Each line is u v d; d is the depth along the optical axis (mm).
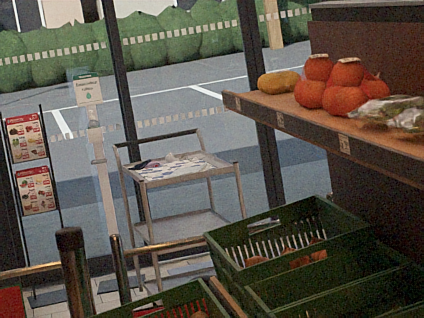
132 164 6518
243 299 3458
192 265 7789
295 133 2890
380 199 3408
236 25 7939
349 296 3001
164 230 6326
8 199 7896
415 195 3089
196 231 6164
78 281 4012
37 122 7453
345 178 3745
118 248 4046
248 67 7970
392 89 3113
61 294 7608
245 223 3888
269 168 8080
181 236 6103
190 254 8064
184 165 6244
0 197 7768
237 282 3465
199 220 6436
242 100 3503
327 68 3168
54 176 7534
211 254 3869
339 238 3331
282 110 3030
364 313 3013
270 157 8082
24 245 7537
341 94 2815
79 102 7499
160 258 8033
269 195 8103
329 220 3809
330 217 3785
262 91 3749
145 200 5773
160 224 6505
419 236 3121
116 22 7789
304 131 2798
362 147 2339
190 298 3889
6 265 7829
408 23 2899
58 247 4012
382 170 2261
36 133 7445
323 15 3724
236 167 5853
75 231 3995
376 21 3208
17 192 7436
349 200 3747
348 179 3711
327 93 2893
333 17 3616
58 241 4003
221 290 3736
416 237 3147
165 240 6071
